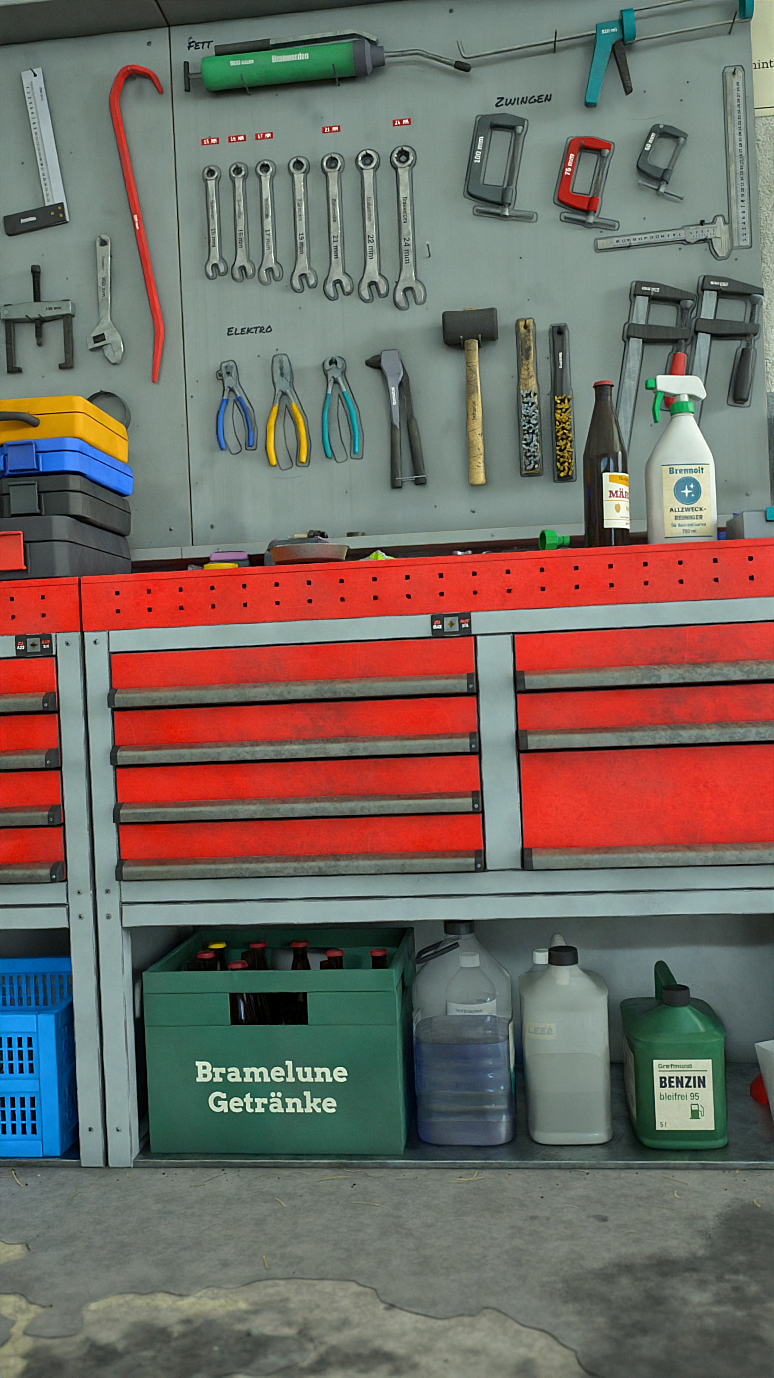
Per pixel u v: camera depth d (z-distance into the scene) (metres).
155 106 2.201
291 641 1.757
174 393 2.203
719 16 2.082
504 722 1.722
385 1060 1.770
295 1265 1.471
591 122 2.110
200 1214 1.626
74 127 2.220
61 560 1.804
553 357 2.122
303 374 2.175
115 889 1.792
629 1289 1.379
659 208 2.098
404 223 2.140
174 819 1.753
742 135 2.078
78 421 1.860
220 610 1.769
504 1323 1.321
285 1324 1.340
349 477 2.167
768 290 2.107
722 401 2.089
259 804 1.742
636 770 1.701
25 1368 1.275
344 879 1.752
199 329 2.197
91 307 2.220
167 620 1.778
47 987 2.225
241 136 2.183
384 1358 1.264
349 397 2.152
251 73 2.129
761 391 2.081
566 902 1.714
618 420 2.092
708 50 2.085
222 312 2.191
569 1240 1.504
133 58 2.205
